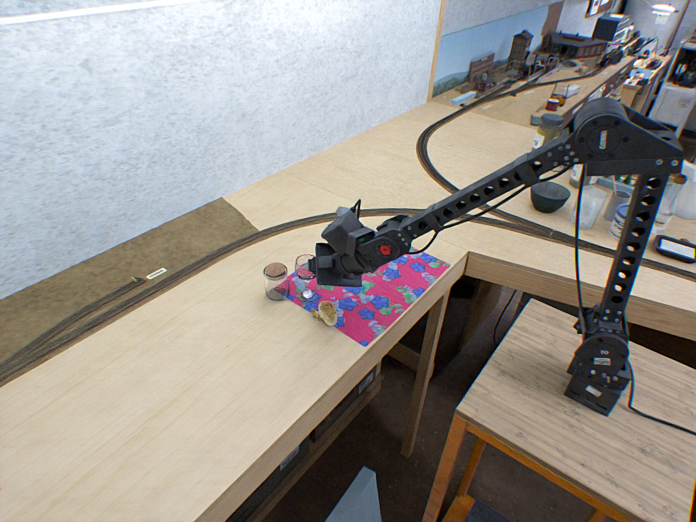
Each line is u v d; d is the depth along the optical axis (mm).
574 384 914
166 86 1234
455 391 2257
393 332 1133
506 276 1363
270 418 894
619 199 1490
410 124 2157
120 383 942
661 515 757
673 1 4729
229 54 1349
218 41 1303
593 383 887
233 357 1009
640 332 1823
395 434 2057
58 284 1169
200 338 1048
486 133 2110
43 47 978
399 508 1803
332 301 1164
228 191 1562
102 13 1041
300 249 1336
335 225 914
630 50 4590
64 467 799
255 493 1621
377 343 1076
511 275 1355
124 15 1080
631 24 4706
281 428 878
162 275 1215
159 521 737
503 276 1368
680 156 624
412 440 1901
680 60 5292
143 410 895
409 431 1869
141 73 1166
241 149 1533
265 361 1004
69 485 775
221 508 796
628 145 638
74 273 1205
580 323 883
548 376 977
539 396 935
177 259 1272
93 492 768
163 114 1259
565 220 1531
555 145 697
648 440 866
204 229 1392
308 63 1620
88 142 1130
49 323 1062
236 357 1009
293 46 1533
